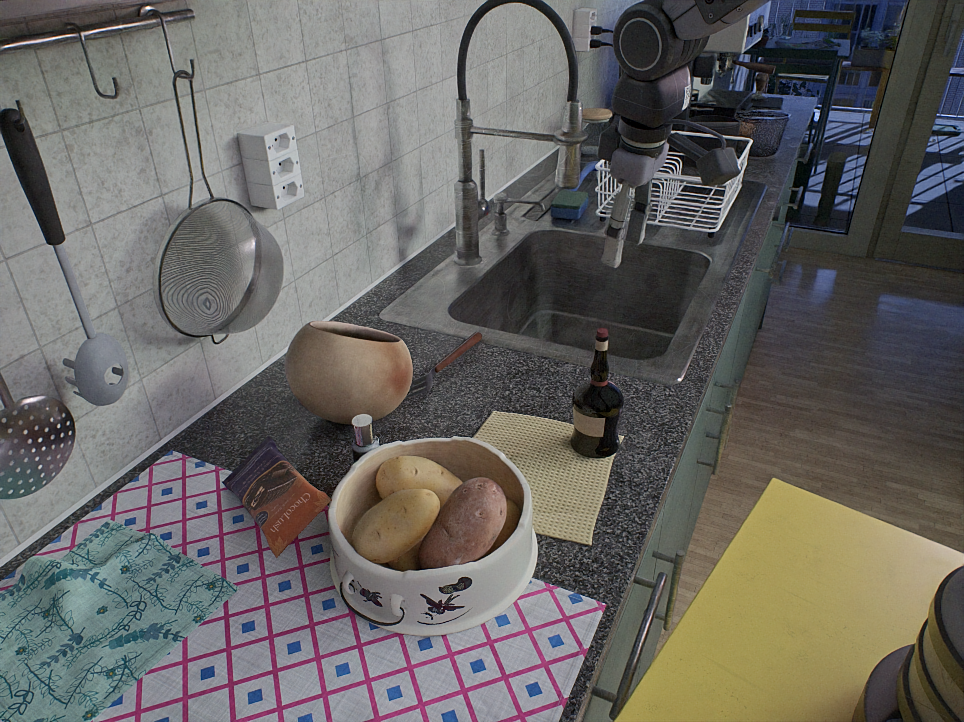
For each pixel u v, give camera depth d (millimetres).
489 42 1532
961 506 2093
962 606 522
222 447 935
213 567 763
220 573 756
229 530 808
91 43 740
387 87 1230
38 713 626
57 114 724
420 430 957
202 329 885
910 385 2613
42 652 677
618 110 624
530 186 1770
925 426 2411
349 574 689
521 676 648
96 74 752
